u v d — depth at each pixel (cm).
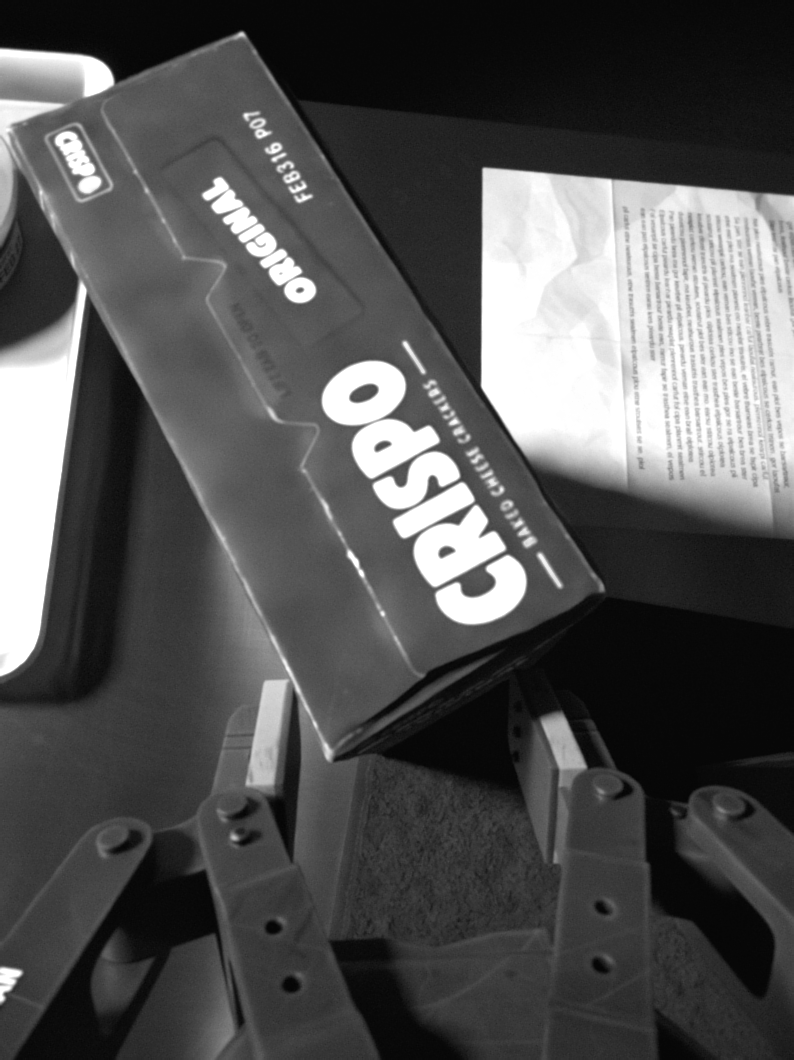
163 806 33.3
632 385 41.0
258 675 35.2
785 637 37.2
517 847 33.5
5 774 33.1
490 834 33.6
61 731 33.8
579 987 9.4
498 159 44.7
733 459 40.2
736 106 104.7
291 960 9.8
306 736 34.5
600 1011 9.1
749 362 42.0
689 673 36.3
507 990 10.0
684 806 13.6
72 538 36.3
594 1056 8.4
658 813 13.5
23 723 33.8
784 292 43.5
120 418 38.3
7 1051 9.4
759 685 36.4
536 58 104.5
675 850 12.7
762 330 42.6
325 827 33.5
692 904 13.0
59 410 37.7
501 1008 9.8
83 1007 10.7
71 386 35.8
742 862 11.8
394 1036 9.5
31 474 36.7
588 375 41.0
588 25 106.9
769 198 45.4
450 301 41.7
